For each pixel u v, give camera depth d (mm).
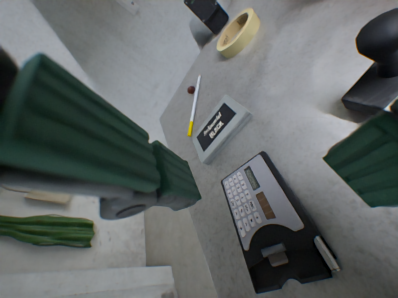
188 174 70
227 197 186
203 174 251
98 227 1816
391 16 84
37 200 1686
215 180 225
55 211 1698
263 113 206
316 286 108
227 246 171
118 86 499
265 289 125
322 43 180
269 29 270
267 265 134
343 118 135
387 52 89
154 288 1238
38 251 1370
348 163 51
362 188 50
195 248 1321
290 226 125
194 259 1283
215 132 244
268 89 216
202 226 209
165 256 1576
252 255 139
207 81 381
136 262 1742
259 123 205
